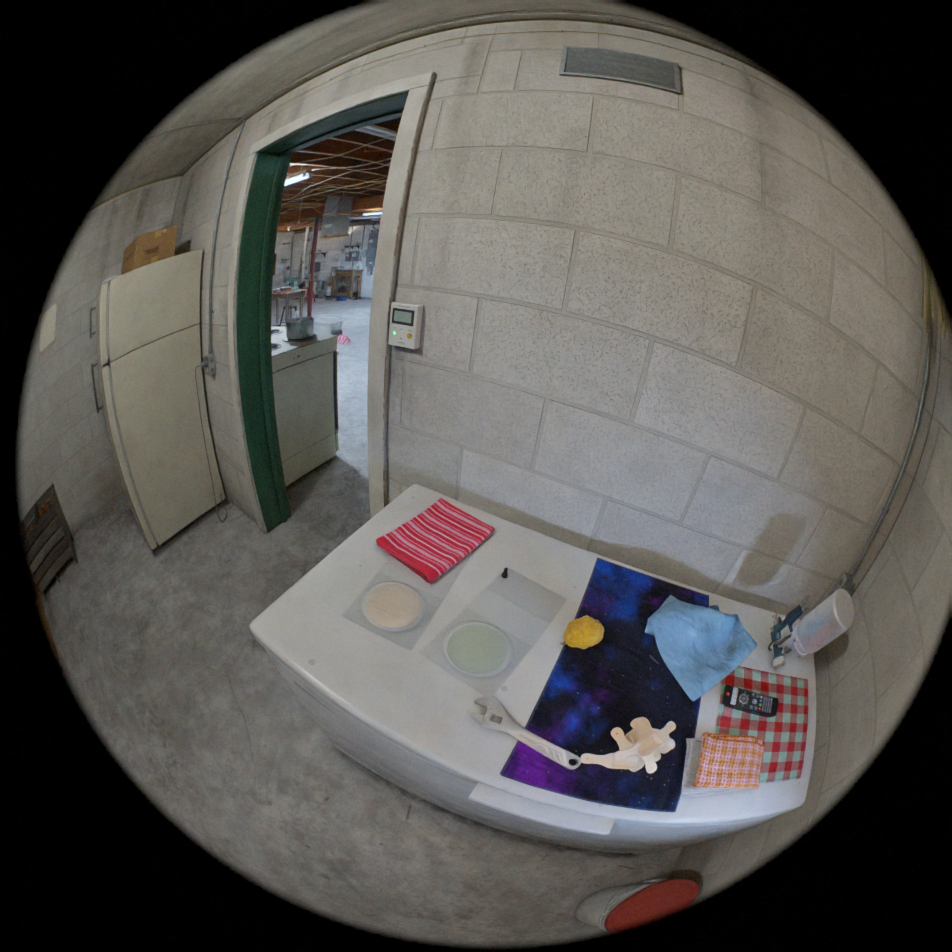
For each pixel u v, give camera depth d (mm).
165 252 1034
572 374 853
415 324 930
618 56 369
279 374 1904
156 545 1469
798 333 568
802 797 225
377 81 602
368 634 626
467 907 431
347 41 381
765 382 657
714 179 498
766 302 580
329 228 4655
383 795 875
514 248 771
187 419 1564
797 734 400
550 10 260
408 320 930
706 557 886
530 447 977
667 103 426
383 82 602
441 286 884
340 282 9797
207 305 1371
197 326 1420
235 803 572
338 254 9534
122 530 1476
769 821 335
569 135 579
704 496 827
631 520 941
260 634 558
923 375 345
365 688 528
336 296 10054
